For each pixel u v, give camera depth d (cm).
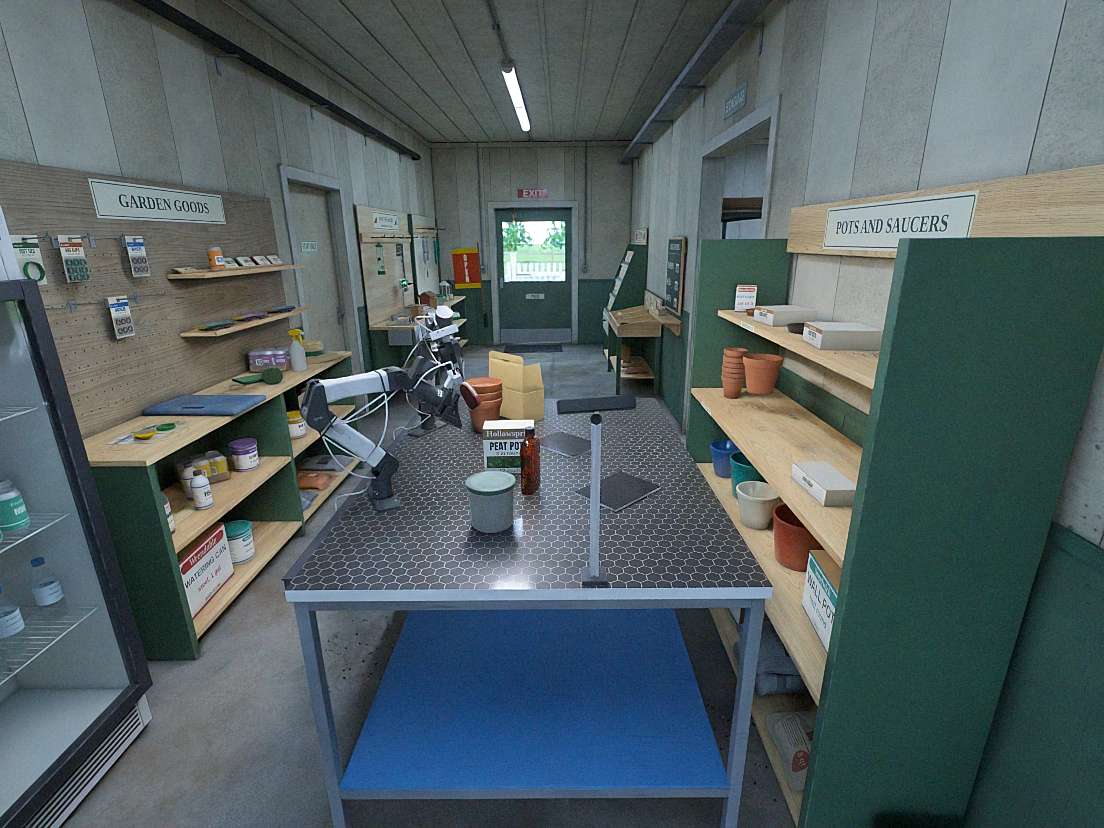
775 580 185.1
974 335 105.7
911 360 107.3
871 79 188.6
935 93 156.4
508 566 135.7
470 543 146.2
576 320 883.0
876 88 185.6
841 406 208.7
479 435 227.3
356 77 485.9
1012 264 101.7
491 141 804.7
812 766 140.8
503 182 822.9
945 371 107.9
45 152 205.2
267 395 277.6
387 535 150.5
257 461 286.0
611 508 163.0
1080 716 113.5
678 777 148.8
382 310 580.8
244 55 315.2
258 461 287.7
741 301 248.7
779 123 268.1
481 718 167.8
